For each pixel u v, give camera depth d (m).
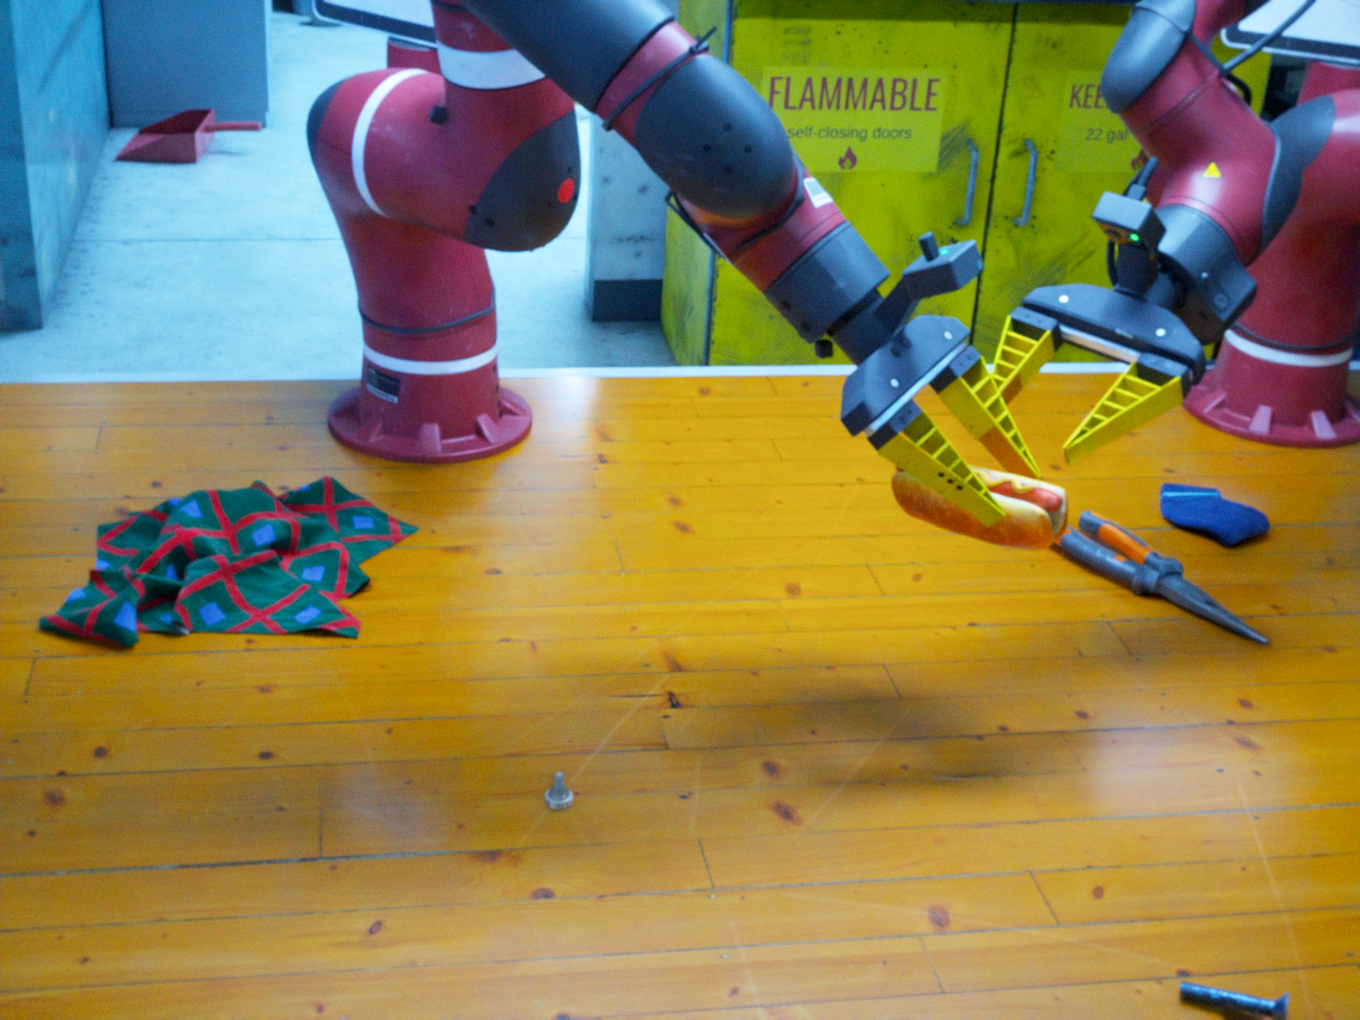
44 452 1.770
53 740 1.337
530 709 1.410
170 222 4.621
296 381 1.961
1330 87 1.848
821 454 1.866
